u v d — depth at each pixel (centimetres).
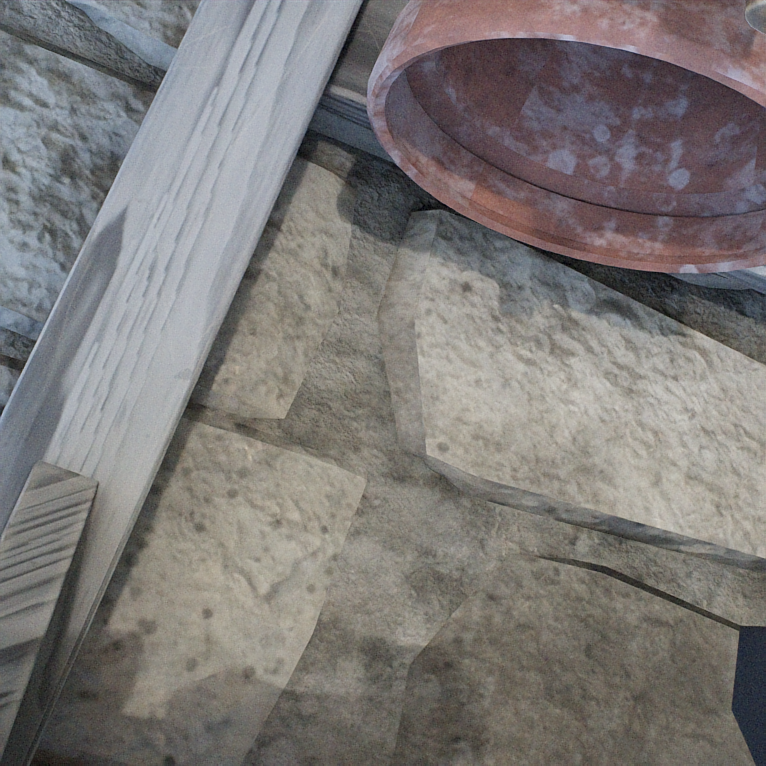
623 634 54.6
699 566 56.9
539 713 52.6
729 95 48.9
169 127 46.0
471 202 49.5
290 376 53.3
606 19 36.7
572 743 52.8
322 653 51.5
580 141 50.2
